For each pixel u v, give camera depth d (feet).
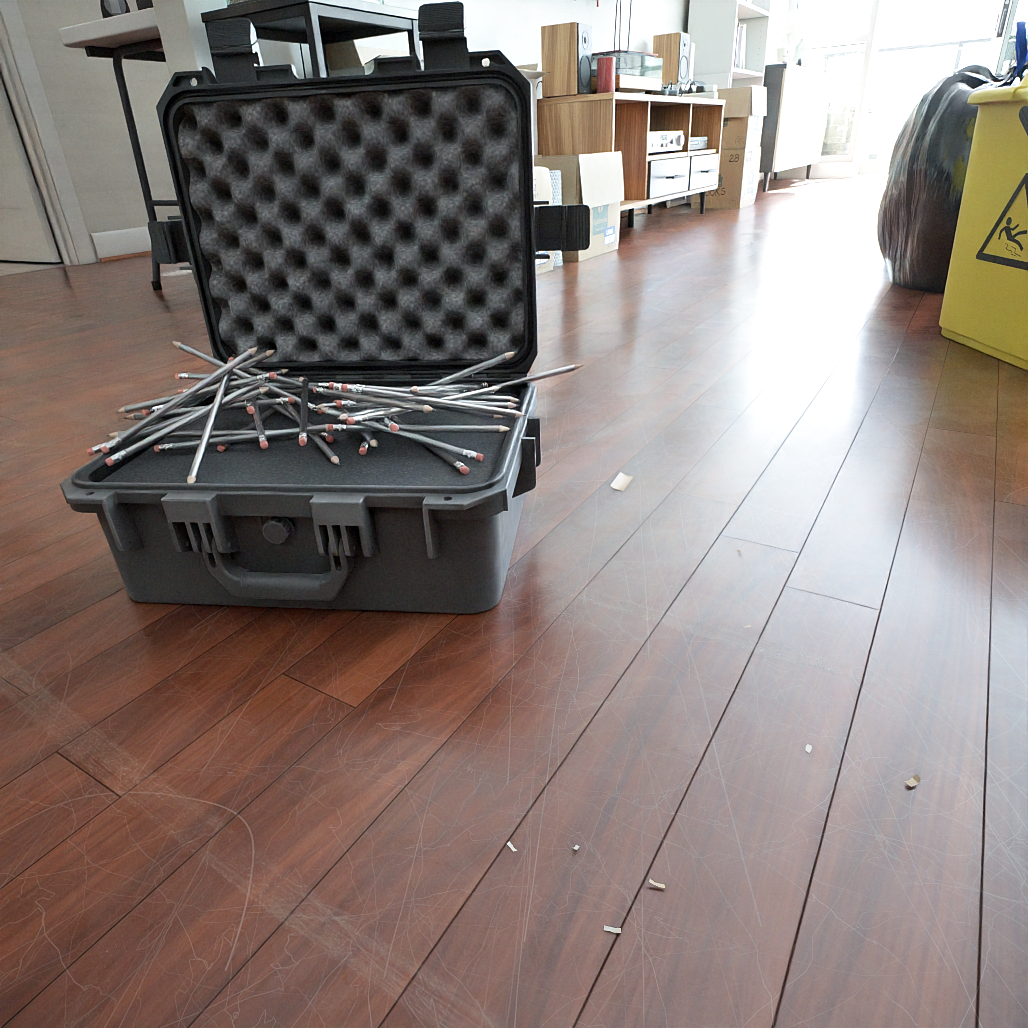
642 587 2.210
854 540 2.403
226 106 2.484
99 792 1.585
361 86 2.405
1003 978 1.156
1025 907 1.258
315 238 2.698
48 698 1.874
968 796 1.470
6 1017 1.172
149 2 6.020
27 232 10.234
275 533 2.000
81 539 2.666
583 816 1.470
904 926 1.238
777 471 2.919
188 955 1.250
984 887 1.294
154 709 1.817
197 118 2.499
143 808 1.540
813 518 2.552
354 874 1.376
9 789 1.604
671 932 1.247
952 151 5.293
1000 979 1.155
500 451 2.131
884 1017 1.113
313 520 1.910
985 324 4.196
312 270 2.686
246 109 2.466
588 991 1.167
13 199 10.090
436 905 1.312
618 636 1.997
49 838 1.482
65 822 1.516
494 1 8.692
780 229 10.116
